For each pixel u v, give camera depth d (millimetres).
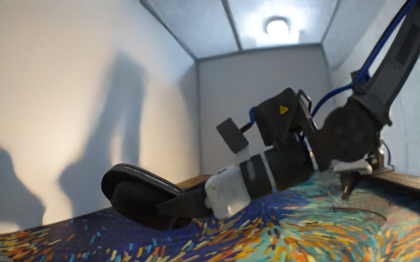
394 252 110
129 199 193
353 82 137
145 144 668
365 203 309
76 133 365
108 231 282
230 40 1903
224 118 1208
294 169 178
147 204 198
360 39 1560
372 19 1130
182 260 215
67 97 336
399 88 102
